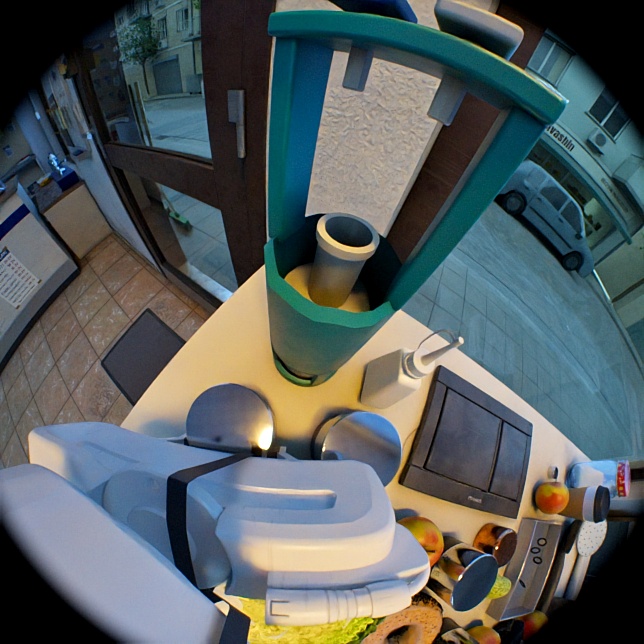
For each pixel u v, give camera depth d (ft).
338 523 0.181
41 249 2.296
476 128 0.489
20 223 1.561
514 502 0.563
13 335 2.101
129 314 3.550
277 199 0.276
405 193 0.745
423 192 0.834
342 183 0.755
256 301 0.873
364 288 0.488
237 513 0.182
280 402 0.706
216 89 0.576
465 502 0.567
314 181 0.808
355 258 0.291
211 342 0.757
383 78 0.372
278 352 0.546
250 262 1.632
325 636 0.197
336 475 0.309
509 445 0.695
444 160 0.665
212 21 0.283
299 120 0.185
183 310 3.848
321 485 0.274
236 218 1.288
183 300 3.947
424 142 0.480
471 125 0.491
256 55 0.403
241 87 0.547
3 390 1.732
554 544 0.390
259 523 0.171
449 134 0.569
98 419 2.502
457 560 0.364
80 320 3.184
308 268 0.483
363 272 0.498
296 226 0.362
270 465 0.331
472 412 0.750
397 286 0.286
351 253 0.281
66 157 3.372
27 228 1.766
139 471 0.164
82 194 2.981
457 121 0.510
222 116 0.697
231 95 0.578
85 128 1.156
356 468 0.336
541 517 0.541
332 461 0.371
